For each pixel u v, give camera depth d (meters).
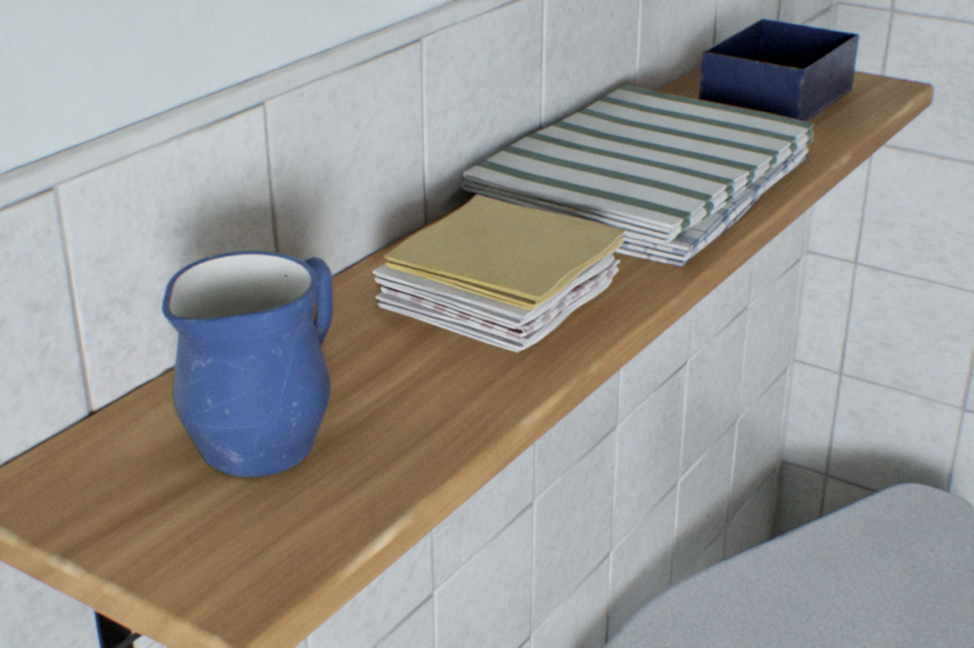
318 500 0.672
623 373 1.327
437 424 0.733
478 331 0.816
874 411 1.735
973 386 1.647
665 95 1.114
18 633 0.745
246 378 0.652
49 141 0.687
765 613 1.396
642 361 1.358
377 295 0.844
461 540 1.140
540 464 1.227
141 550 0.638
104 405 0.753
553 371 0.782
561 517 1.295
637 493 1.439
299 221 0.852
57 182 0.683
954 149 1.547
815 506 1.843
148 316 0.763
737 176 0.962
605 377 0.806
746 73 1.135
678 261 0.904
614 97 1.110
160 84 0.739
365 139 0.886
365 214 0.908
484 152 1.011
